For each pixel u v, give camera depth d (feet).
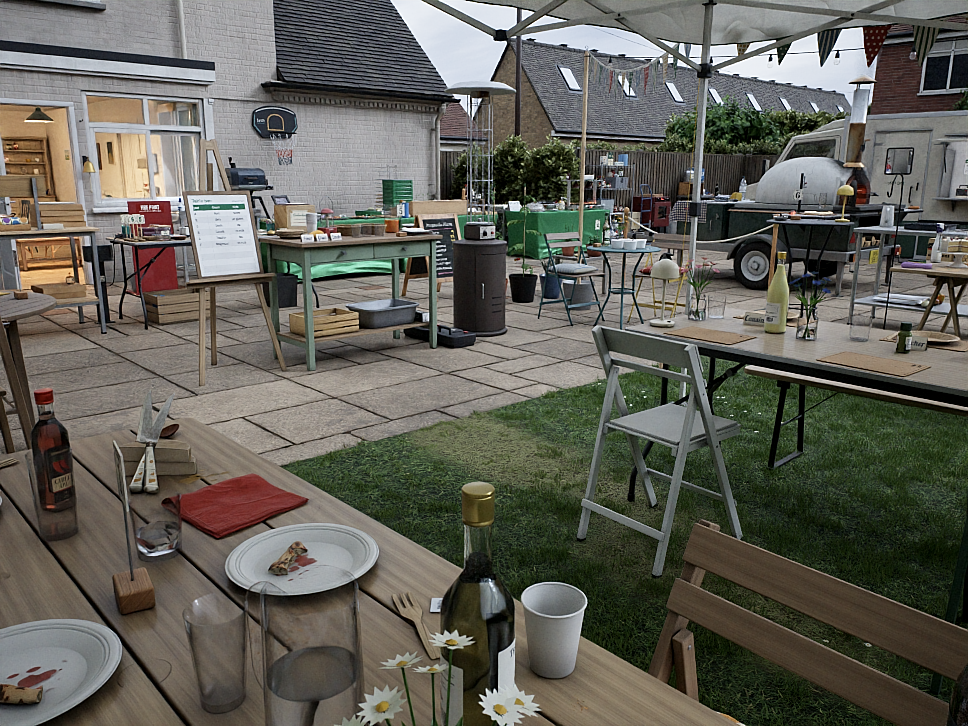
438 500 10.655
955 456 12.450
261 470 5.198
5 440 10.378
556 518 10.120
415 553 4.076
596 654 3.228
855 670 3.261
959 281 16.164
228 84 36.885
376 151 43.202
